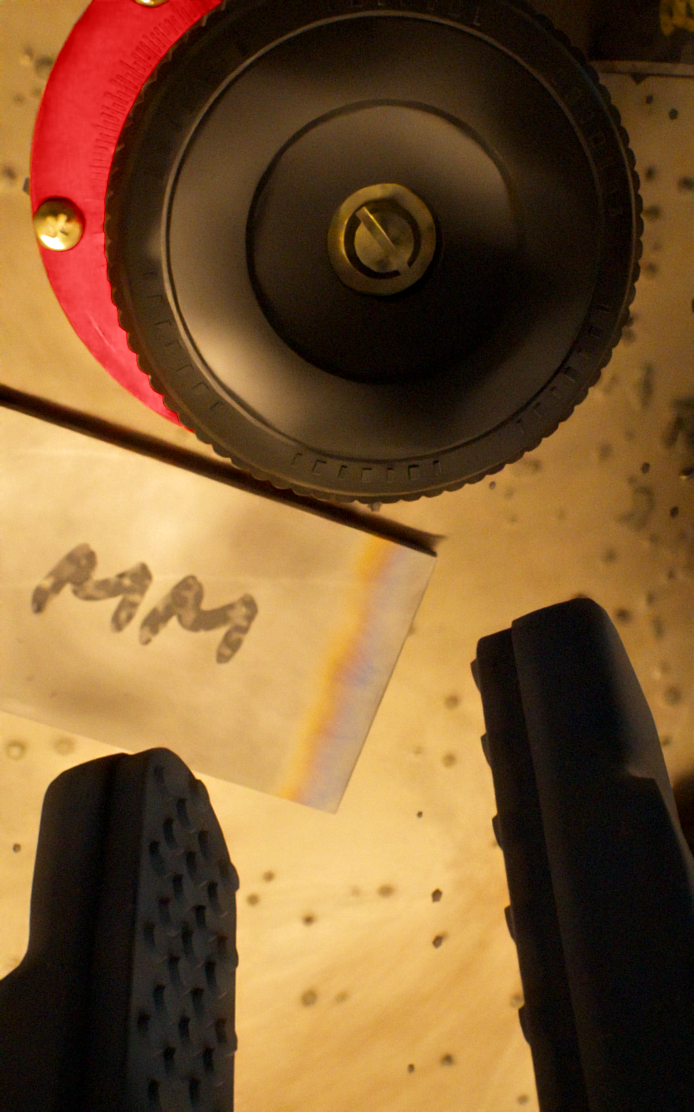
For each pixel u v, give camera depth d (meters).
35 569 0.296
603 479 0.312
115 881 0.135
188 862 0.145
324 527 0.301
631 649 0.321
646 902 0.113
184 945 0.138
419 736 0.320
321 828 0.322
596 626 0.136
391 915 0.328
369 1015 0.333
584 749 0.126
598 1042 0.106
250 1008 0.330
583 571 0.316
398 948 0.330
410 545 0.307
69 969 0.128
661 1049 0.104
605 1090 0.103
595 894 0.115
